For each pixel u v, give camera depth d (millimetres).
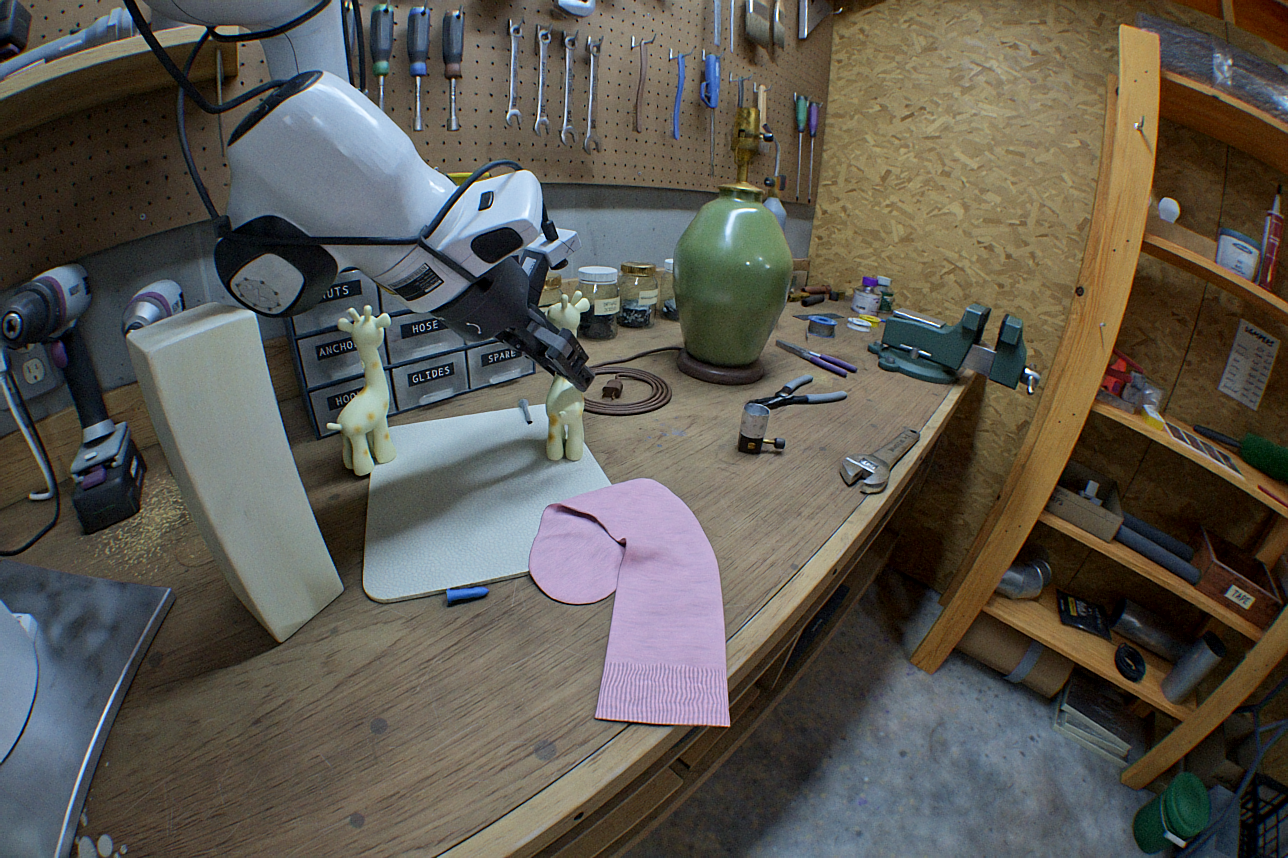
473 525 367
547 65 607
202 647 221
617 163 784
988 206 980
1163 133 525
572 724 231
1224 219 468
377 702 224
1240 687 376
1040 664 935
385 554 327
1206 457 514
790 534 385
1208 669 494
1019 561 1015
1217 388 598
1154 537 705
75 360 263
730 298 583
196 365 169
